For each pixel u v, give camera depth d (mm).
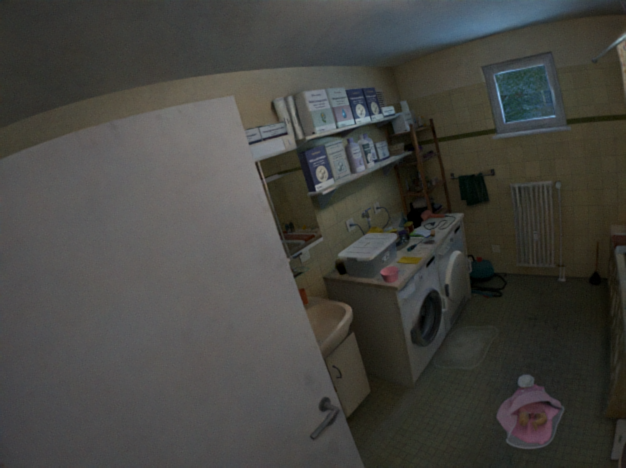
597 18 1417
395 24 1576
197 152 655
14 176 388
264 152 1689
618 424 1001
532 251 2676
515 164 2537
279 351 814
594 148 1943
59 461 391
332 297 2274
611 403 1087
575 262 2409
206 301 668
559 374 1611
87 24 640
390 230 2511
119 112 1292
